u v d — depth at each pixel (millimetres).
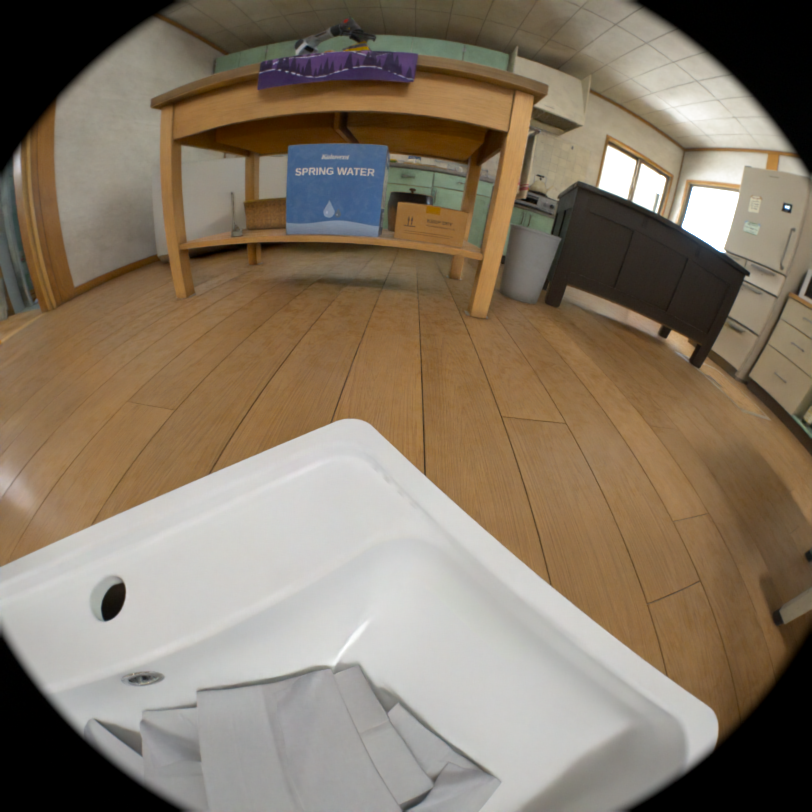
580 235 1091
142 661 70
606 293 1199
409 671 149
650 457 462
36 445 251
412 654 159
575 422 528
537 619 124
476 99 498
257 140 779
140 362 511
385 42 1214
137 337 611
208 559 135
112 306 835
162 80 769
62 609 64
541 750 84
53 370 428
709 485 400
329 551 155
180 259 793
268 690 114
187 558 132
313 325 741
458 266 1423
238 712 90
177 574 121
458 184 2059
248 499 181
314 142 911
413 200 1052
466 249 861
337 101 509
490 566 146
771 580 183
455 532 164
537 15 652
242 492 179
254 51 1111
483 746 96
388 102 518
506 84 440
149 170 1253
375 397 512
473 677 139
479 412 514
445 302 1057
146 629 85
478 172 1089
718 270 821
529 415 526
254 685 115
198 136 618
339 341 677
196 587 118
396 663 154
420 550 182
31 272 636
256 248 1349
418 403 513
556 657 116
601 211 977
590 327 1181
